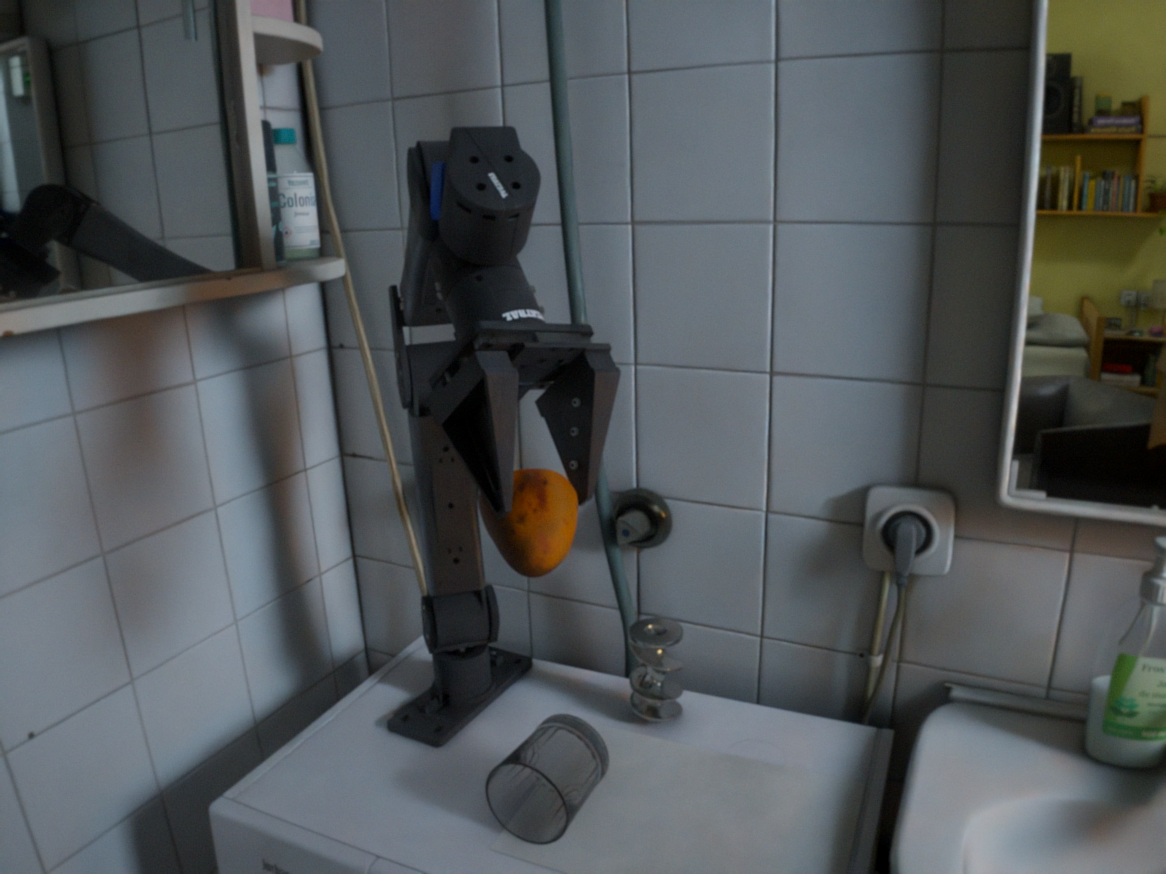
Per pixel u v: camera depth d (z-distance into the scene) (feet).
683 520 3.132
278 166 3.299
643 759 2.773
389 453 3.589
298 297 3.483
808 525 2.915
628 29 2.718
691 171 2.759
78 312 2.076
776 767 2.700
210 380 3.123
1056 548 2.560
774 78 2.561
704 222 2.793
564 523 1.838
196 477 3.108
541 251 3.087
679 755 2.785
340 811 2.562
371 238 3.417
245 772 3.456
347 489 3.864
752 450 2.934
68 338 2.590
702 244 2.812
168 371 2.949
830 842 2.359
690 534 3.134
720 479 3.019
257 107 2.553
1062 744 2.512
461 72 3.031
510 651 3.690
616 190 2.894
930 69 2.353
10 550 2.479
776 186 2.651
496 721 3.013
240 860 2.572
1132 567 2.468
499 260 1.855
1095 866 2.281
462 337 1.795
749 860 2.311
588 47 2.795
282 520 3.531
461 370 1.764
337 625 3.908
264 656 3.506
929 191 2.450
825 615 2.978
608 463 3.208
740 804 2.538
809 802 2.529
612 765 2.748
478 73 3.002
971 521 2.659
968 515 2.658
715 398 2.943
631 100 2.781
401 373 2.691
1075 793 2.298
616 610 3.379
